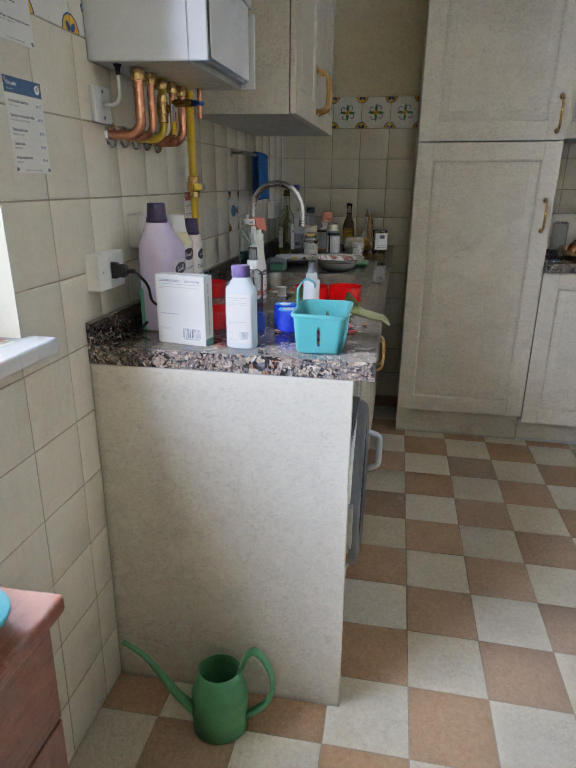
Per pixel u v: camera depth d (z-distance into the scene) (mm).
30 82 1025
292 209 3314
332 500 1281
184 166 1755
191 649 1490
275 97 1684
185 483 1333
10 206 992
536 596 1864
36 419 1102
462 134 2524
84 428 1276
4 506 1029
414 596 1852
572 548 2109
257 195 2123
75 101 1165
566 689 1534
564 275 2634
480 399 2886
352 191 3226
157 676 1539
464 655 1629
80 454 1271
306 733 1398
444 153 2560
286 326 1392
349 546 1407
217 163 2062
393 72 3011
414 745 1374
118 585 1464
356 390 1751
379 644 1661
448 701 1488
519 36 2380
